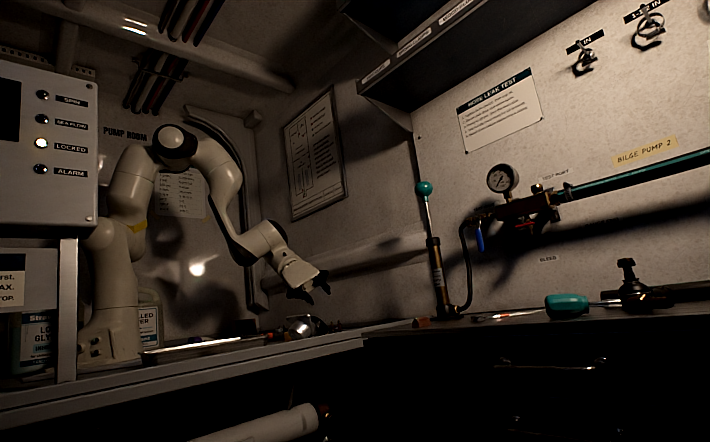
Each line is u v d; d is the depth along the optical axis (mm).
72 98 710
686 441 416
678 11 674
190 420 993
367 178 1291
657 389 436
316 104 1519
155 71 1435
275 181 1756
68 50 1264
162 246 1624
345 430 1334
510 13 774
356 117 1344
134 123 1667
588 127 775
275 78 1567
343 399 1348
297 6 1260
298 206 1593
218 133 1828
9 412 471
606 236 745
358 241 1315
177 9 1210
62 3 1096
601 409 477
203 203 1789
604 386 475
